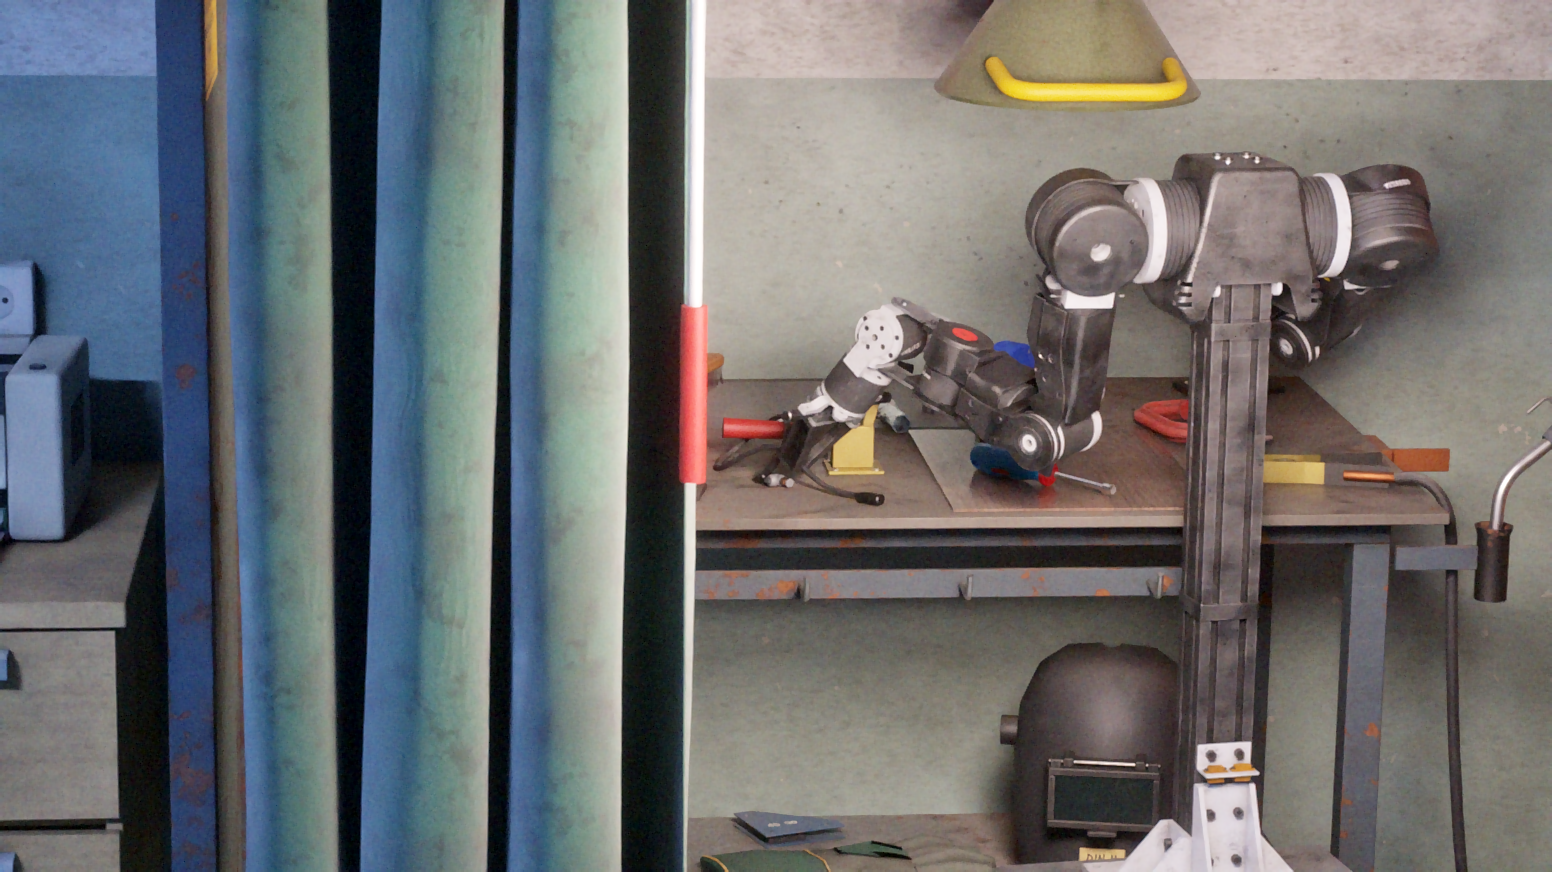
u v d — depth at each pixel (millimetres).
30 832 4066
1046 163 4653
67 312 4584
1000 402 3896
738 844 4632
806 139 4620
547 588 3029
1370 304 3977
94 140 4542
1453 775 4205
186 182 2984
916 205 4650
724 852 4602
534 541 3027
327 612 3039
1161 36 3961
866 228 4650
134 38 4521
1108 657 4398
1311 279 3802
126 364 4604
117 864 4072
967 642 4776
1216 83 4651
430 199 2953
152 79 4533
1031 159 4650
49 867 4066
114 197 4559
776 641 4753
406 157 2957
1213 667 3905
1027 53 3903
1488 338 4752
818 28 4592
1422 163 4696
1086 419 3885
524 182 2974
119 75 4529
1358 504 4073
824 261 4654
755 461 4226
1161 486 4125
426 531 3005
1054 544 4091
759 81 4599
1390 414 4761
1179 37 4634
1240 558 3876
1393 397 4757
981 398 3895
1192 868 3933
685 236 3032
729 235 4637
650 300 3146
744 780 4788
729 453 4215
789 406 4501
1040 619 4778
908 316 3985
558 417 2999
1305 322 4006
